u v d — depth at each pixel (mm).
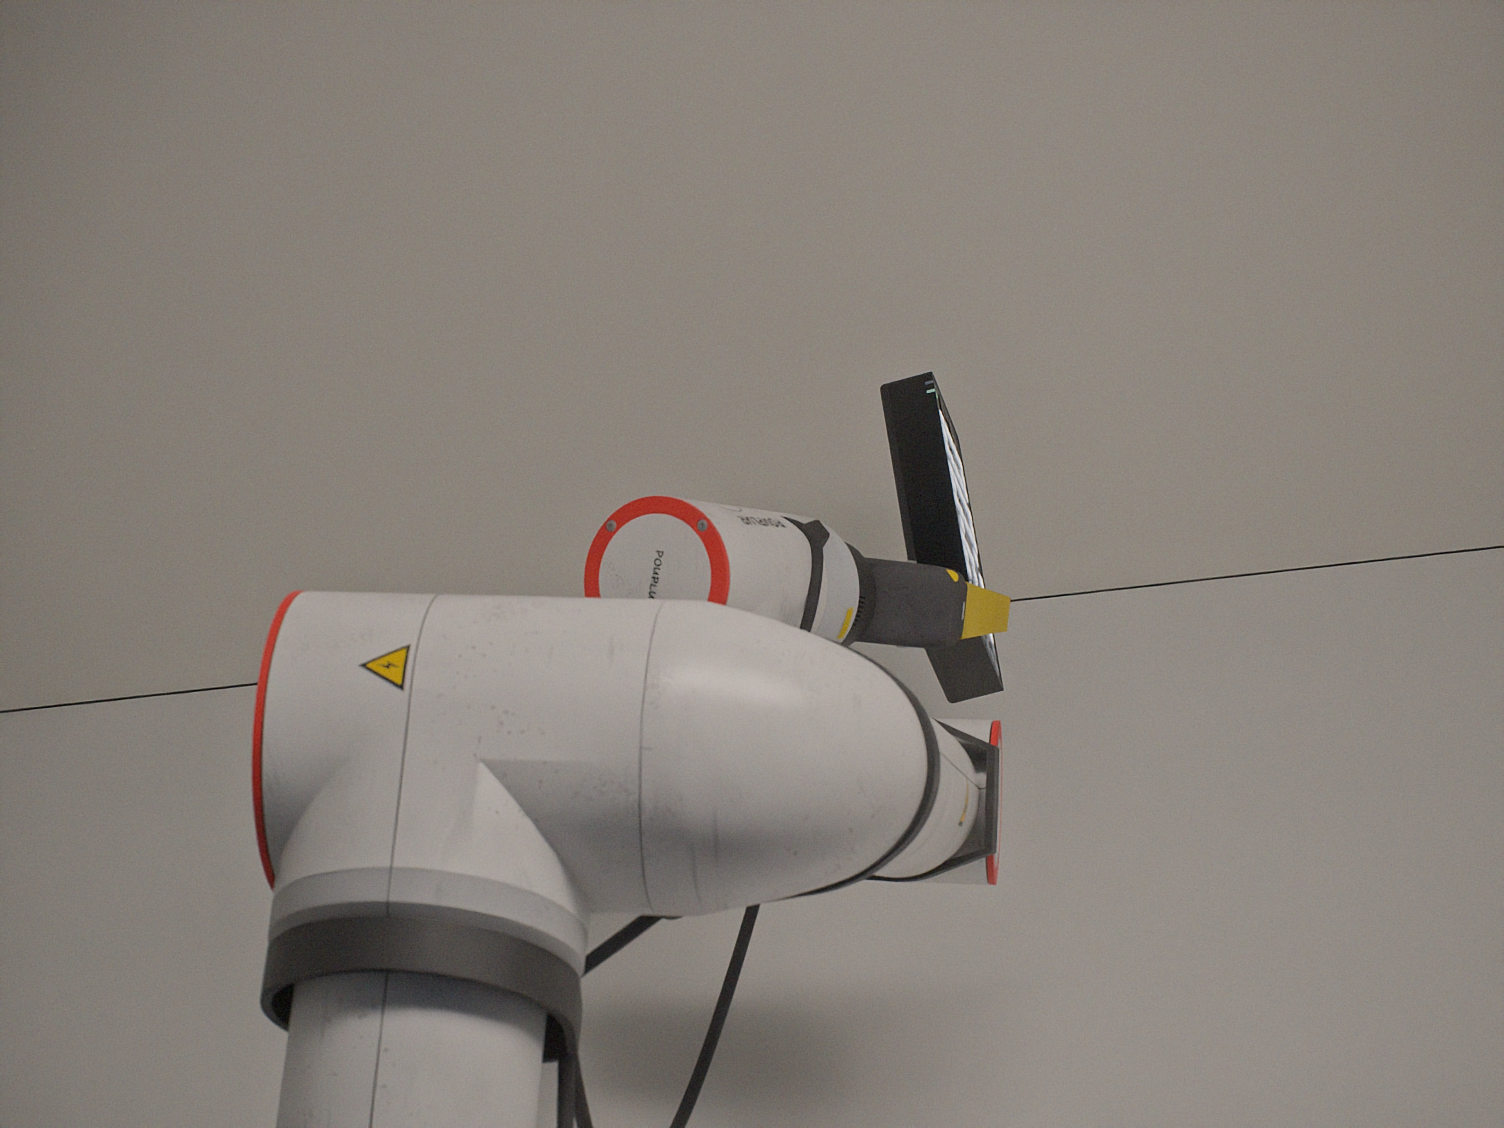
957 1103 1718
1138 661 2111
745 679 1199
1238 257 2099
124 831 1978
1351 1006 1779
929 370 2101
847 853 1224
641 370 2070
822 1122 1708
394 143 1977
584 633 1211
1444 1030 1757
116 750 2061
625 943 1293
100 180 1959
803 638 1231
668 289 2048
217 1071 1766
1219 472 2167
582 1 1956
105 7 1912
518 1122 1174
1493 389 2171
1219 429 2153
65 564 2068
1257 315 2120
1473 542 2222
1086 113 2038
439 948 1162
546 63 1969
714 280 2050
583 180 2007
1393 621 2144
